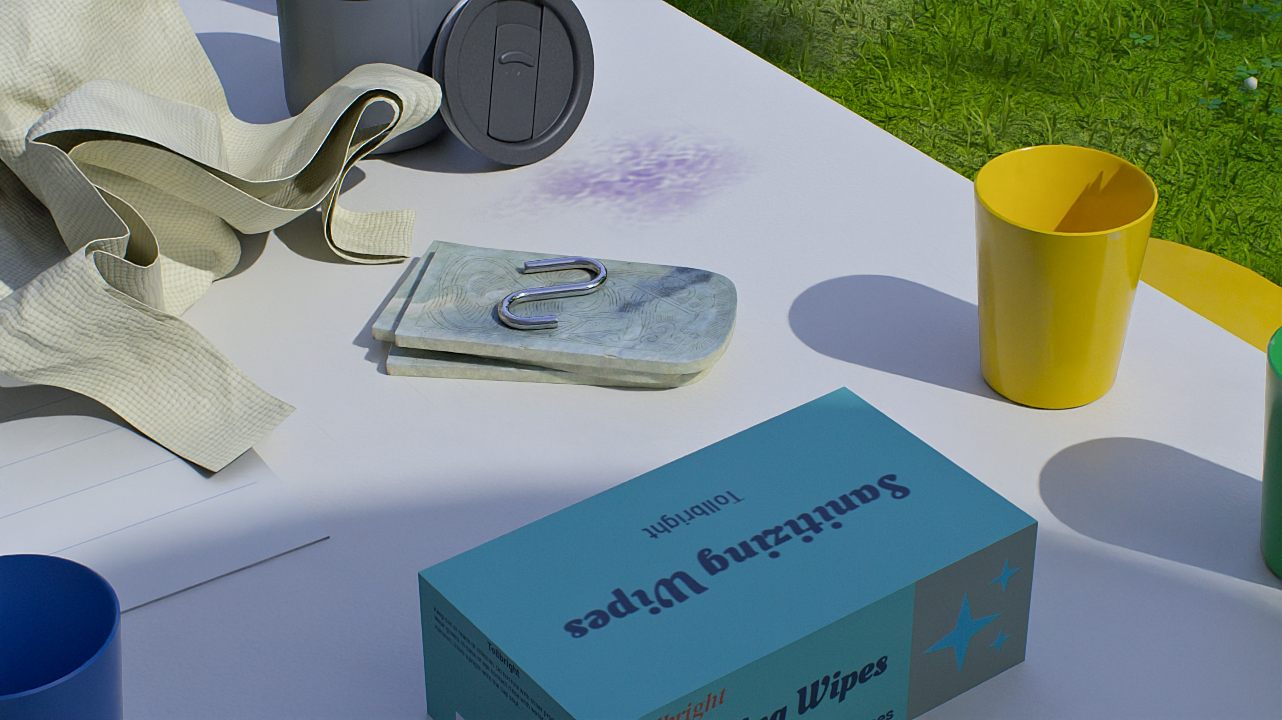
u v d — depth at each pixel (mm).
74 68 1104
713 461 899
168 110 1071
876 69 2406
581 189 1177
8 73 1085
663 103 1245
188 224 1084
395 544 959
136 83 1134
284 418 1002
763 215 1157
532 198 1171
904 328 1079
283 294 1104
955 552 855
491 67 1178
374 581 941
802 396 1038
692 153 1204
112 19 1125
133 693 890
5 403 1035
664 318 1053
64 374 1000
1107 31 2509
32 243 1098
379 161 1200
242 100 1251
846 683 845
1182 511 973
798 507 876
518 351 1038
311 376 1052
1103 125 2346
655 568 849
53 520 971
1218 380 1045
